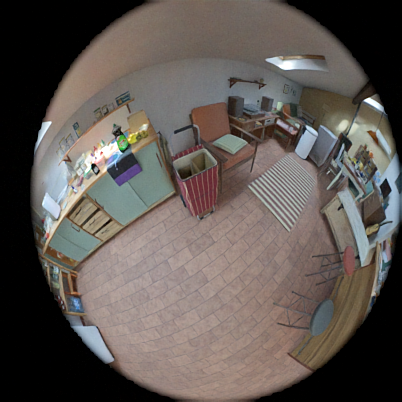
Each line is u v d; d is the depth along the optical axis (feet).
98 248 3.474
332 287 2.468
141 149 2.894
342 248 2.923
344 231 2.946
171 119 4.289
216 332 2.369
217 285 3.351
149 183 3.897
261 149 7.284
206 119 4.575
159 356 1.401
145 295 2.894
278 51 2.060
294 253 3.781
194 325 2.499
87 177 2.146
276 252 3.888
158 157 3.300
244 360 1.524
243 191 5.407
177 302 2.940
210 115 4.580
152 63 2.036
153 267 3.540
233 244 4.146
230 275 3.537
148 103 3.160
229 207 4.965
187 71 3.074
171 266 3.638
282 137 7.566
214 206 4.986
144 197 4.116
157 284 3.213
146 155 3.141
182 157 3.173
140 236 4.145
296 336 1.719
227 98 5.100
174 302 2.926
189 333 2.294
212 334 2.319
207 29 1.146
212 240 4.222
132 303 2.578
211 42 1.832
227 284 3.372
